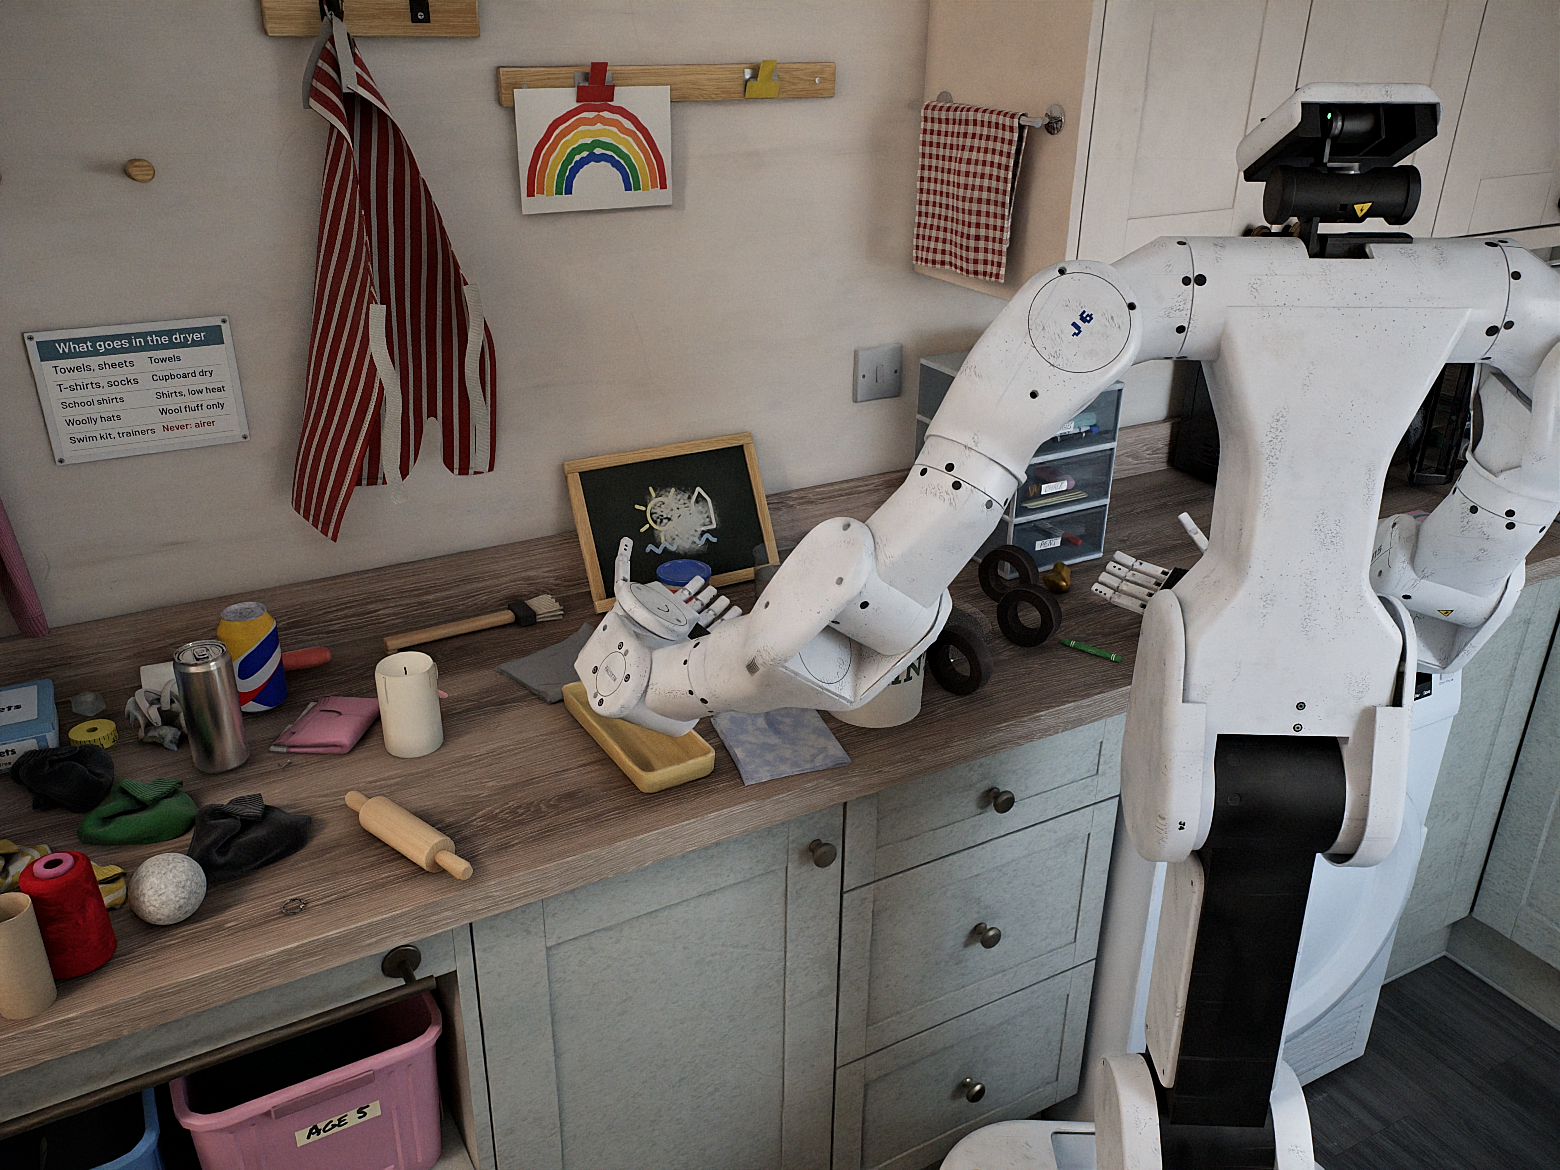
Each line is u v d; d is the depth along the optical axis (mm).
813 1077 1682
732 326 1886
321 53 1451
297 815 1355
